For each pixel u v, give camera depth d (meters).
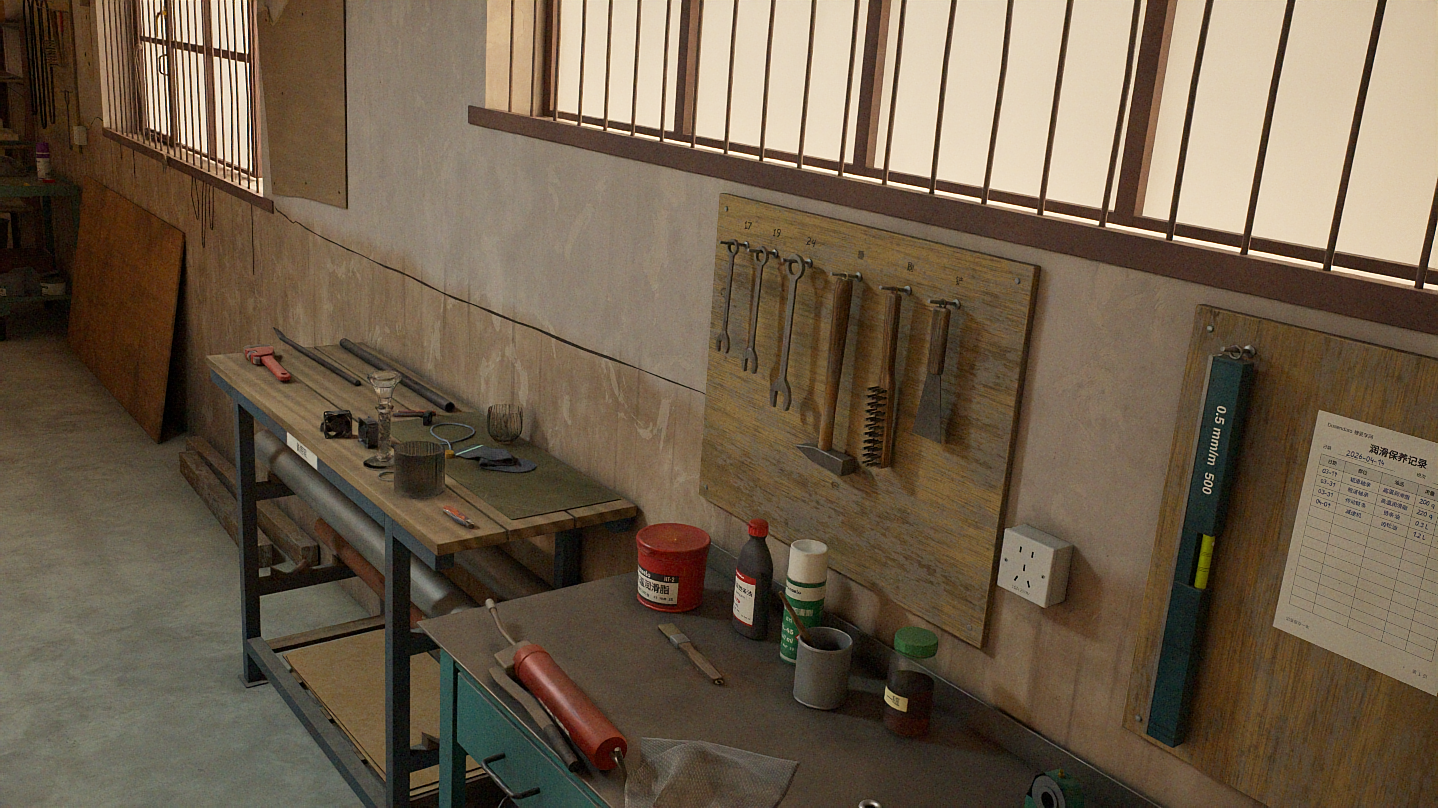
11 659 3.558
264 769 3.138
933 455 1.918
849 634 2.120
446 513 2.491
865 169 2.207
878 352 1.988
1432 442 1.334
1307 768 1.489
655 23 2.694
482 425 3.044
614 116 2.861
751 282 2.223
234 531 4.408
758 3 2.418
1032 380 1.770
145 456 5.186
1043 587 1.738
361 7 3.486
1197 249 1.538
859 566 2.081
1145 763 1.692
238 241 4.618
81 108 6.476
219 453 5.041
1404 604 1.377
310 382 3.294
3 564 4.133
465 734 2.091
